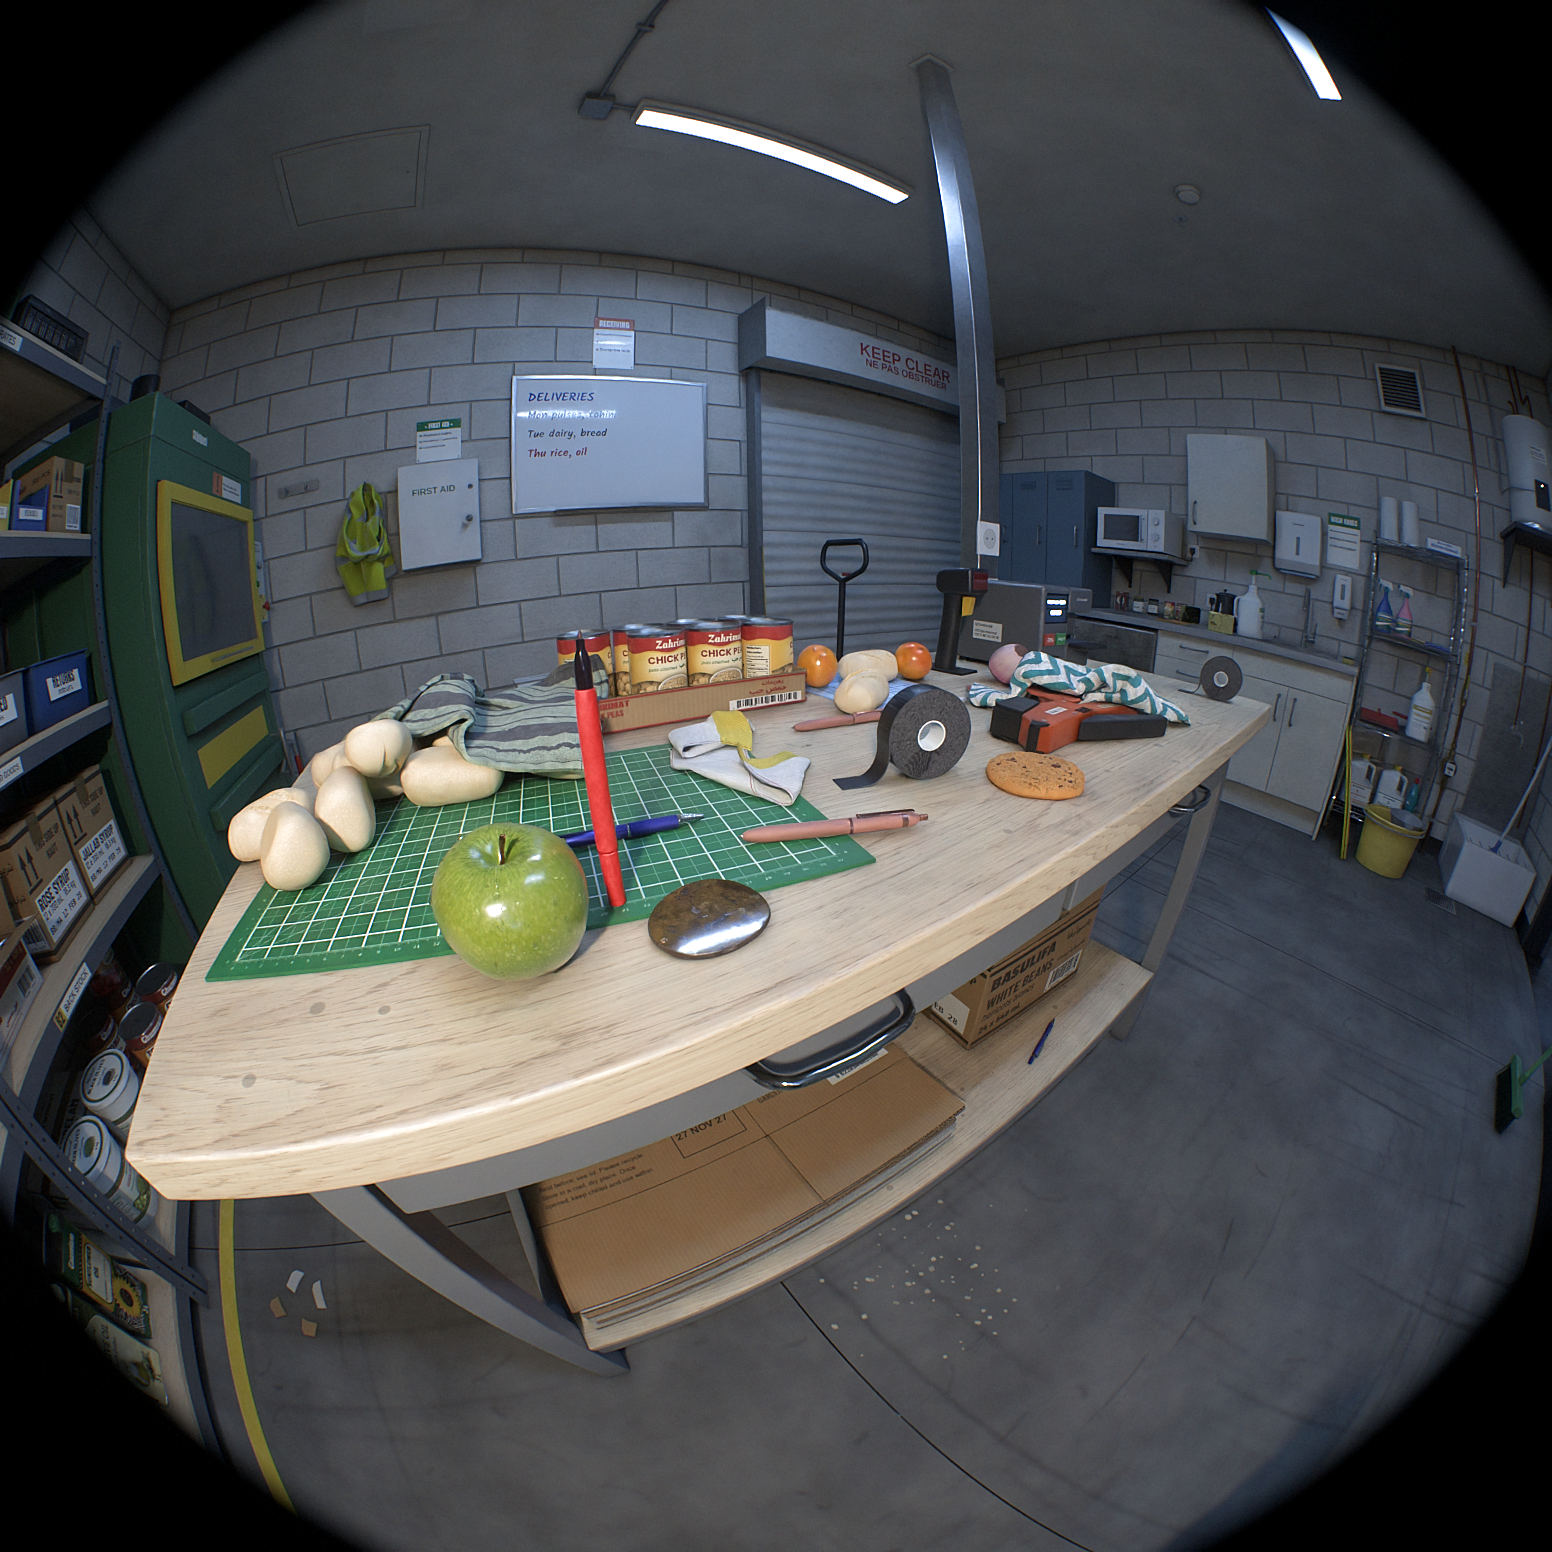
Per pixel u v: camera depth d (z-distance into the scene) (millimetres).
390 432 1729
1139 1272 551
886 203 1535
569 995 239
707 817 418
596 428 2227
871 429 3017
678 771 510
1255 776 2183
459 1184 232
